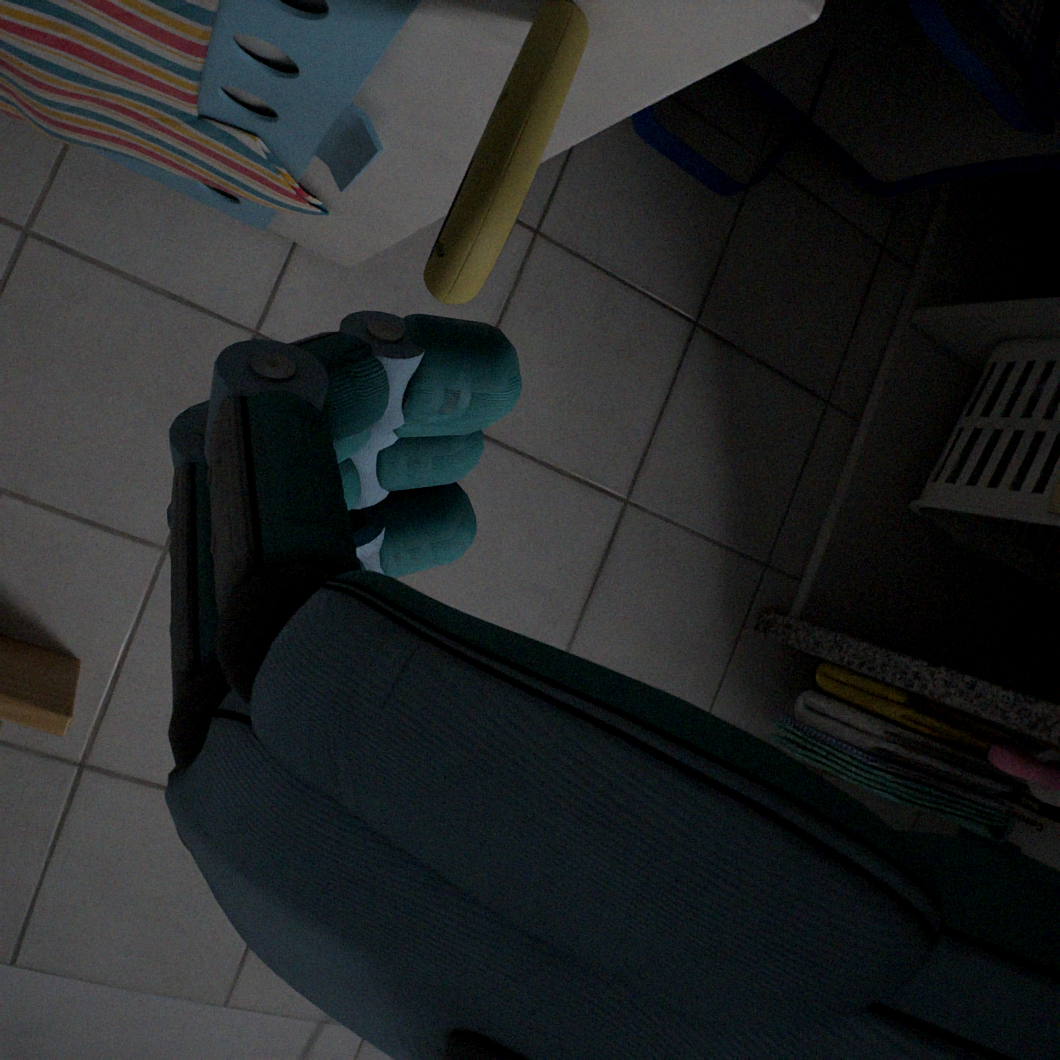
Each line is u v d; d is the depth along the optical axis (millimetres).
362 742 76
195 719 95
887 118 930
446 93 383
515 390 133
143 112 519
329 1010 108
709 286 948
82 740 751
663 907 70
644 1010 73
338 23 339
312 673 77
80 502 731
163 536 761
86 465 730
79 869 759
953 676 766
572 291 886
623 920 70
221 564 89
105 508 740
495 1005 78
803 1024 67
